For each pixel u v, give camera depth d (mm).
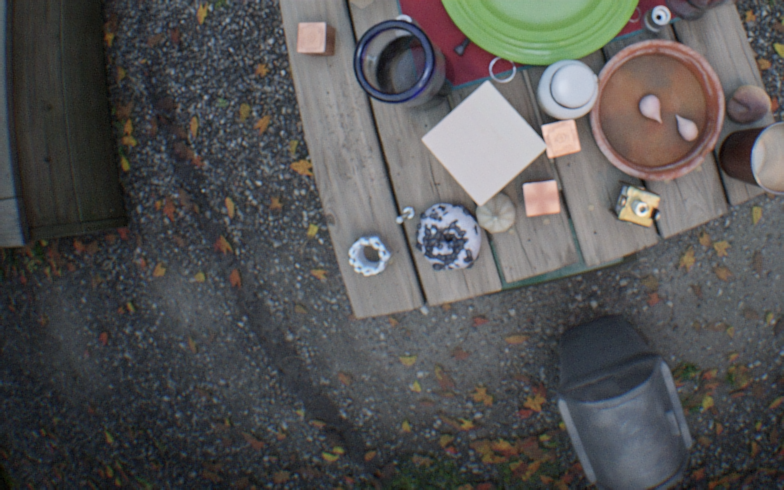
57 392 1156
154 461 1090
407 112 600
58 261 1313
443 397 1174
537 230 552
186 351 1231
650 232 541
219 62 1489
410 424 1151
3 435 1048
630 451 708
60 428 1102
